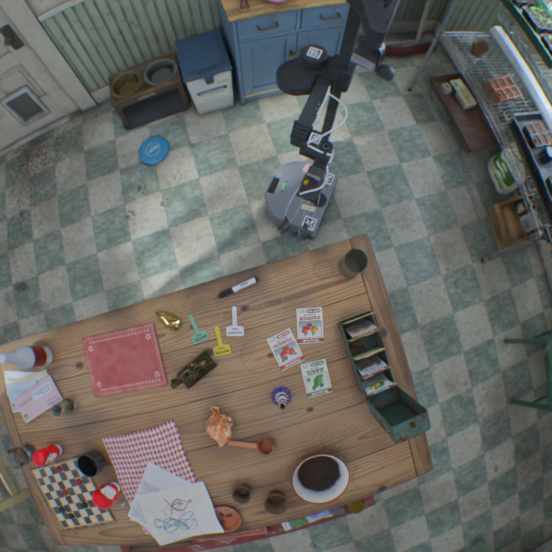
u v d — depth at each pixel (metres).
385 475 1.173
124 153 2.142
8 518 1.740
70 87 1.910
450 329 1.998
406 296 2.025
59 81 1.810
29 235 2.059
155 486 1.153
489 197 2.125
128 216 2.079
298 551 1.784
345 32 0.899
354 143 2.161
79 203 2.091
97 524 1.114
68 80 1.841
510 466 1.858
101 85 2.040
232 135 2.160
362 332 1.162
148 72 1.947
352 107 2.201
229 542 1.391
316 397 1.218
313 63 1.045
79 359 1.224
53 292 2.006
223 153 2.141
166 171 2.123
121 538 1.112
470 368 1.963
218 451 1.185
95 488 1.142
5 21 1.191
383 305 1.267
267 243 2.062
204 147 2.147
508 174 1.814
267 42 1.661
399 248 2.066
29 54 1.497
